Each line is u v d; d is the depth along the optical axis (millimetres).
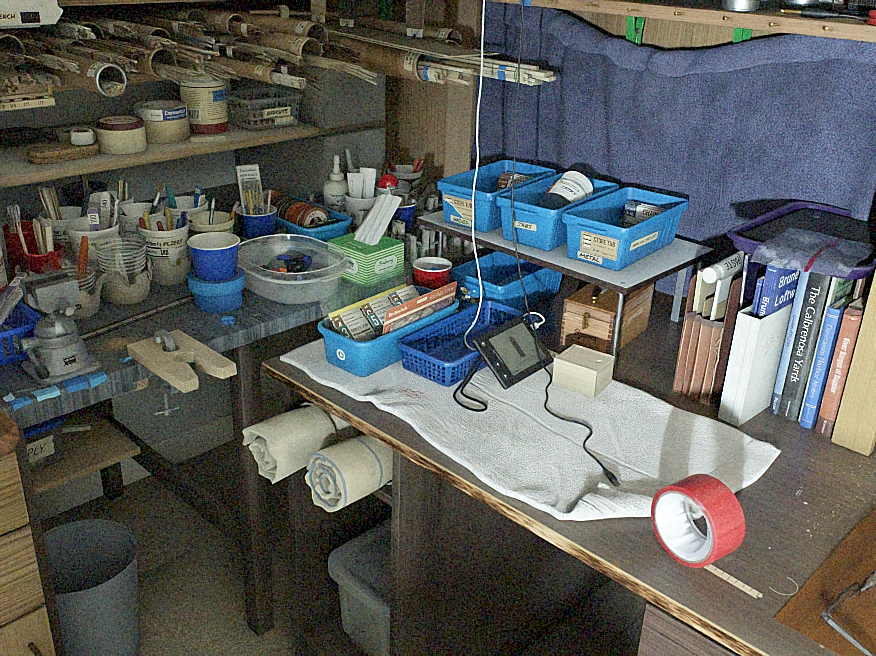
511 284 1686
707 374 1430
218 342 1503
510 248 1611
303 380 1476
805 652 952
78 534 1858
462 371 1469
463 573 1633
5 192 1959
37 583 1306
